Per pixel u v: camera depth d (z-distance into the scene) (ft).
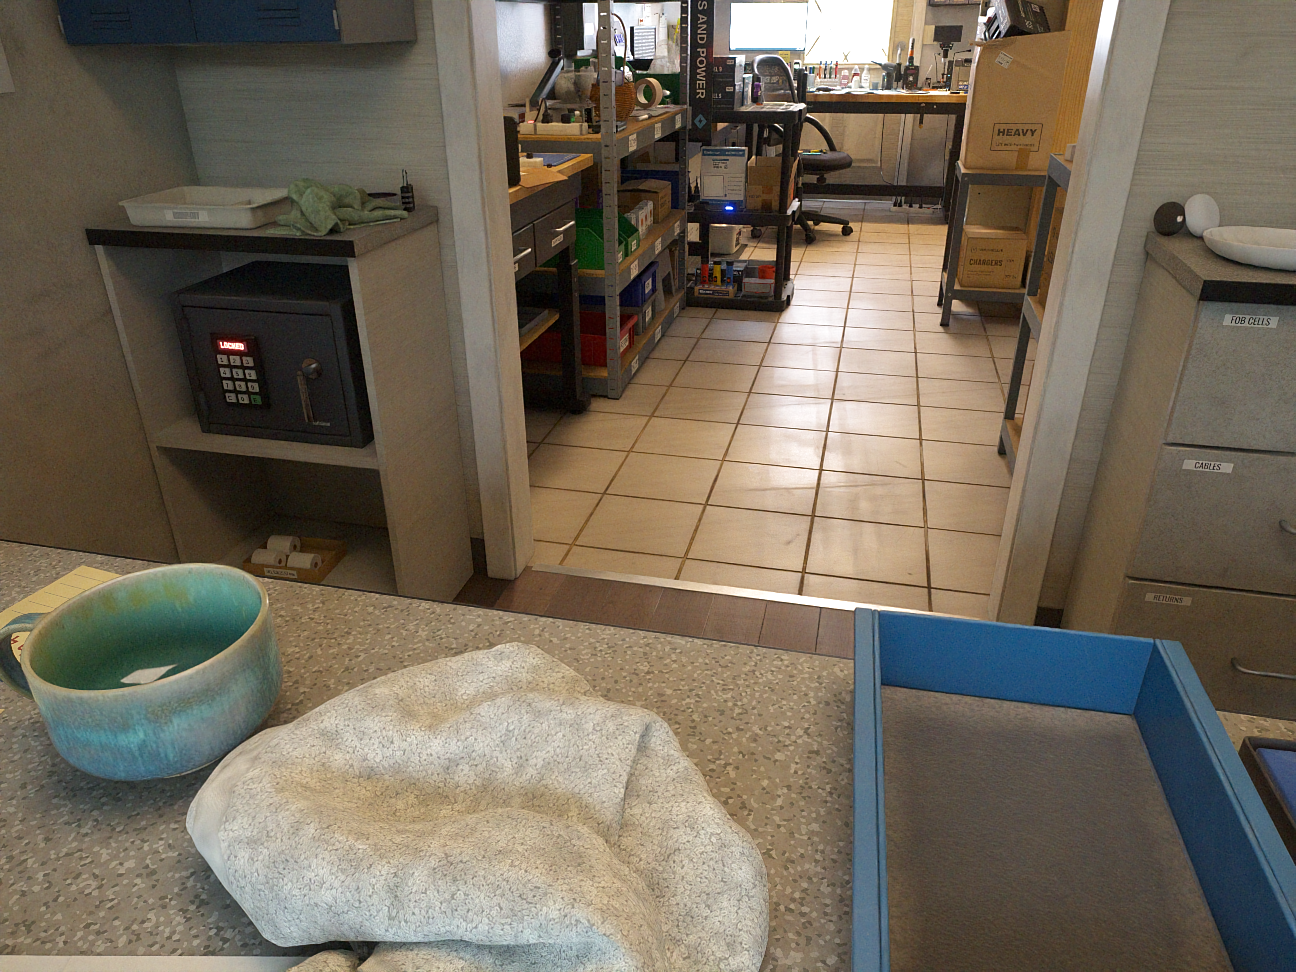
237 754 1.313
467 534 7.392
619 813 1.155
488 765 1.286
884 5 20.828
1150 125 5.065
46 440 5.611
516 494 7.303
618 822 1.150
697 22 12.717
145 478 6.437
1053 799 1.344
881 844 1.095
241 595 1.552
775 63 18.839
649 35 16.570
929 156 21.880
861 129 22.078
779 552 7.849
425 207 6.211
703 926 1.100
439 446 6.727
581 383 10.624
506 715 1.313
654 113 12.034
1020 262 13.044
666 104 13.463
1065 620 6.375
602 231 10.914
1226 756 1.217
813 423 10.341
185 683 1.295
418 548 6.561
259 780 1.210
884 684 1.587
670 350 12.682
